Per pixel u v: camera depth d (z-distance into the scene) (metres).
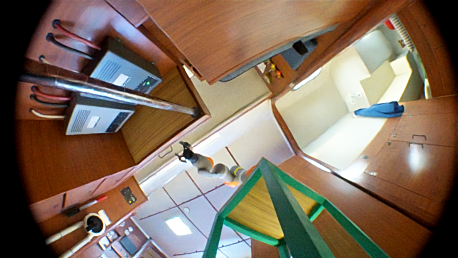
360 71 1.094
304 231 0.109
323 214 0.546
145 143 0.542
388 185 0.366
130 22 0.202
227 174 1.046
